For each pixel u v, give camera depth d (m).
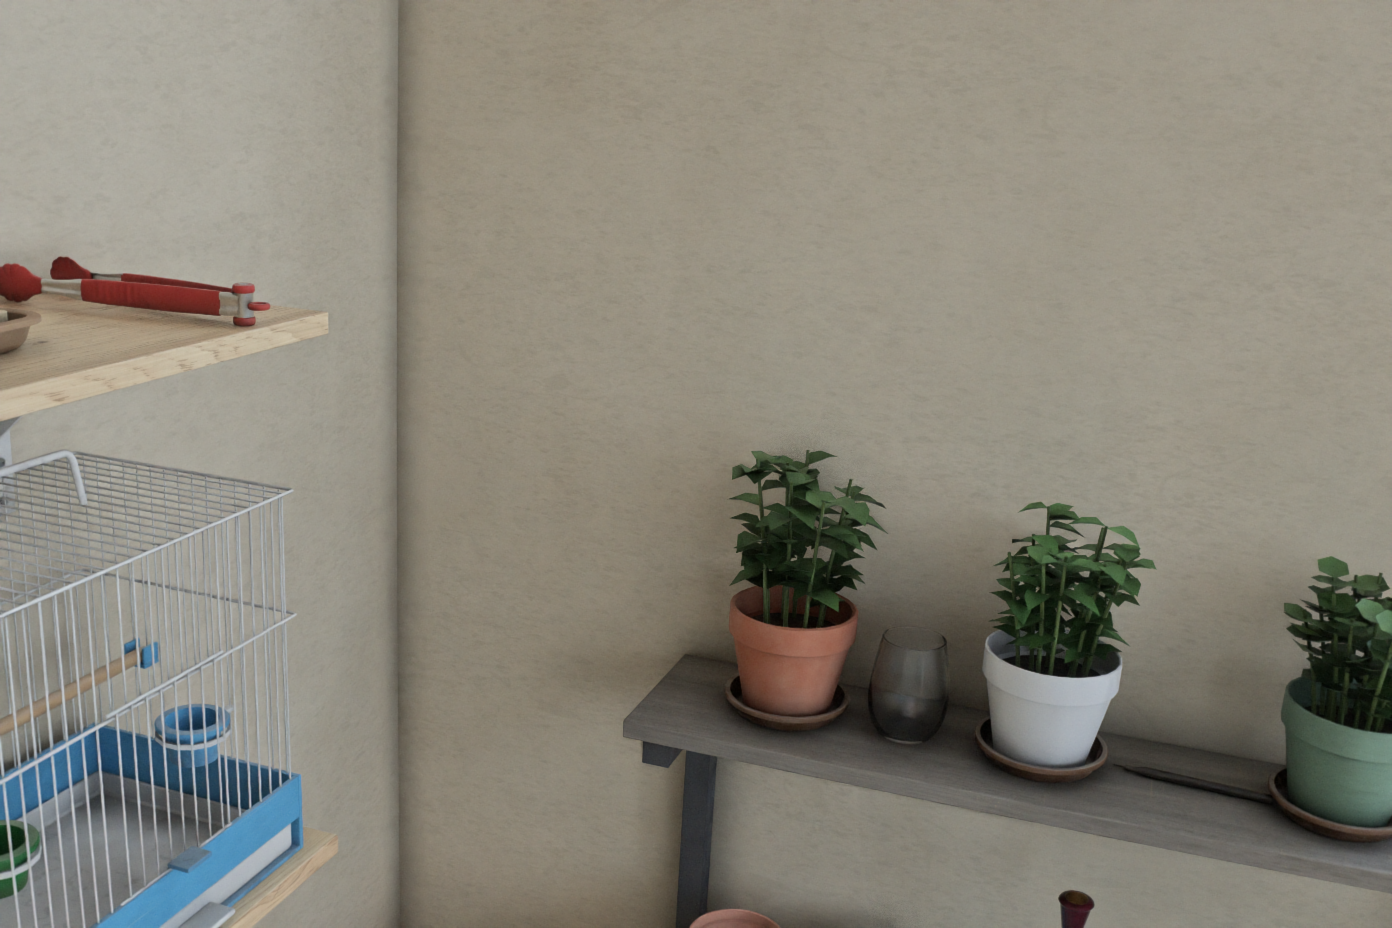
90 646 0.891
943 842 1.577
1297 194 1.296
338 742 1.655
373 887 1.787
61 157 1.108
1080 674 1.388
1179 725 1.454
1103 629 1.339
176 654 1.340
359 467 1.616
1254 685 1.418
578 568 1.648
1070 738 1.342
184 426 1.305
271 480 1.452
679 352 1.541
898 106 1.399
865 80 1.404
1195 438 1.380
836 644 1.411
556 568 1.658
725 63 1.447
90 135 1.135
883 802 1.590
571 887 1.763
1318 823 1.266
